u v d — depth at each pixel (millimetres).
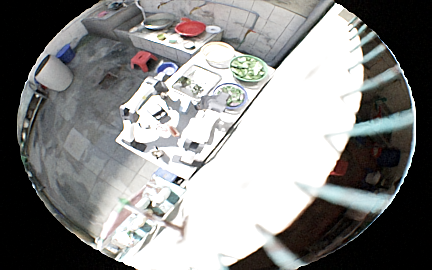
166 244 307
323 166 242
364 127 155
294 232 1839
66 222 1243
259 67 1214
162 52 1990
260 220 220
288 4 926
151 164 1883
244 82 1317
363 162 2109
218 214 248
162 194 751
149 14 1826
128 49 2103
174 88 1265
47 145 1743
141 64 1892
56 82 1554
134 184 1820
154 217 316
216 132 1236
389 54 581
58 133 1807
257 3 1098
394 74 105
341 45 300
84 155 1812
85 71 1996
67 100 1900
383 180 1593
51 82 1445
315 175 239
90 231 1529
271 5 1052
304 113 256
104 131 1893
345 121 259
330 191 143
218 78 1298
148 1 1458
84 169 1777
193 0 1330
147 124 1172
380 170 2122
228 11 1407
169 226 303
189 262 191
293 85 460
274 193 230
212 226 221
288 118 314
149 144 1185
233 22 1597
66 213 1525
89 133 1867
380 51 140
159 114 1185
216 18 1624
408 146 1271
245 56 1268
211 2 1305
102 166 1817
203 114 1250
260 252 1736
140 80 2036
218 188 382
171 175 1634
